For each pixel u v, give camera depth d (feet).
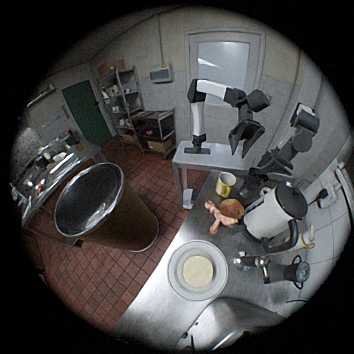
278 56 1.599
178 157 2.352
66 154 3.038
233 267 0.928
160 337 0.397
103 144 9.493
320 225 0.774
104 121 8.930
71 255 2.861
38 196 1.557
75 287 1.937
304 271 0.500
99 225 1.369
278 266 0.820
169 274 0.885
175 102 5.089
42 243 2.721
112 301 2.001
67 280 2.013
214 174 1.889
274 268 0.818
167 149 6.834
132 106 6.643
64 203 1.524
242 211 1.102
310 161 3.321
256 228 0.975
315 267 0.511
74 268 2.508
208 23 1.644
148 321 0.543
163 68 3.714
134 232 2.329
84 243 3.361
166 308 0.670
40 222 3.568
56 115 4.657
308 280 0.483
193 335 0.349
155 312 0.631
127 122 6.594
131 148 8.299
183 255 1.042
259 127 0.897
